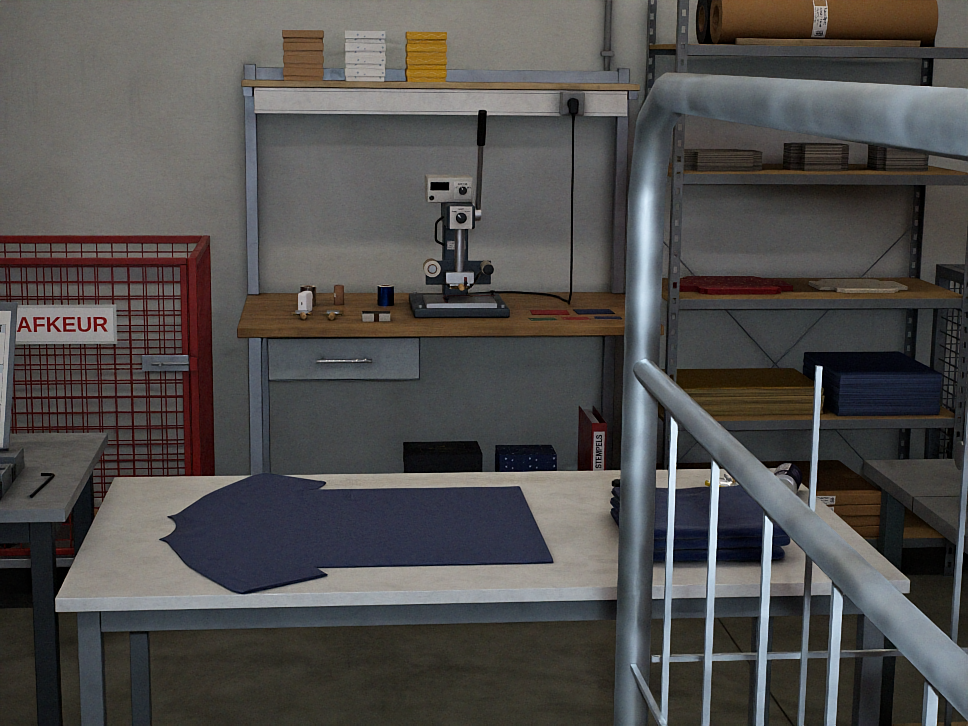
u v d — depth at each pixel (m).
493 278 5.643
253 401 4.910
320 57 5.236
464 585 2.824
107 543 3.040
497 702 4.354
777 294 5.303
